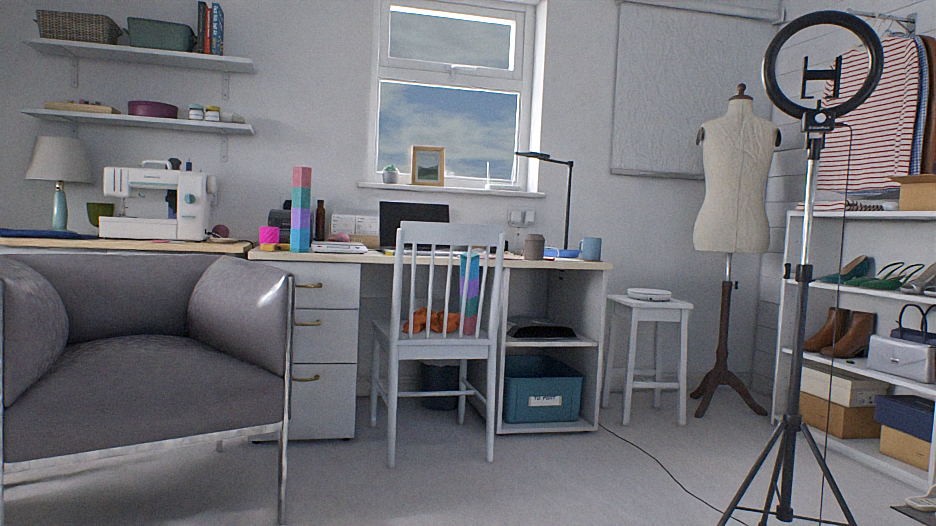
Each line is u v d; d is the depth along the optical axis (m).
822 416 2.758
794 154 3.388
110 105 2.799
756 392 3.578
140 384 1.587
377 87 3.227
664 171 3.411
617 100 3.321
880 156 2.631
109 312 1.950
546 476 2.244
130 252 2.373
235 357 1.838
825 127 1.525
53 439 1.459
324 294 2.402
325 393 2.430
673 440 2.693
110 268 2.012
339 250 2.432
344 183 3.054
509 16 3.360
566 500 2.056
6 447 1.414
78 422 1.485
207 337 1.923
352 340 2.438
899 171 2.540
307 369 2.407
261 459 2.277
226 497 1.964
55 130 2.758
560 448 2.532
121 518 1.801
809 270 1.565
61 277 1.926
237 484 2.060
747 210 3.023
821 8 3.240
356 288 2.427
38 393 1.469
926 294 2.309
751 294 3.617
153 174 2.528
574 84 3.284
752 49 3.484
